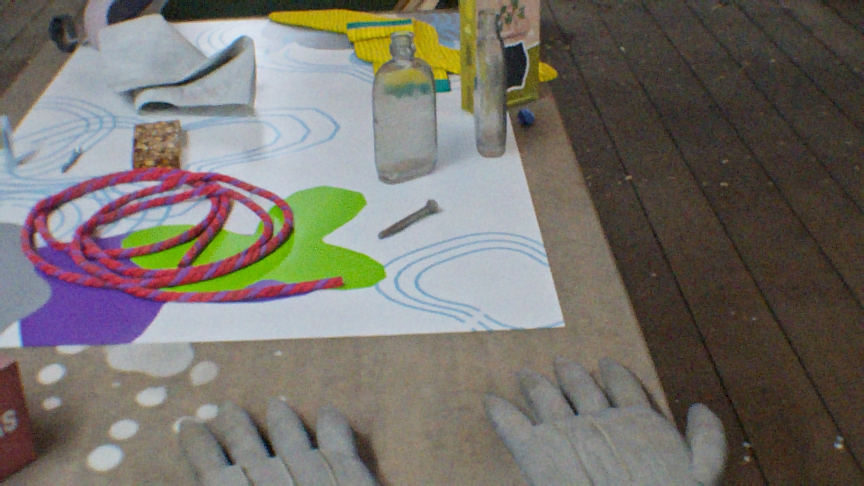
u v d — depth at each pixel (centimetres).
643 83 363.8
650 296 244.2
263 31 150.8
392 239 96.9
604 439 66.5
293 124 120.7
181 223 100.0
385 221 99.9
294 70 136.3
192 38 148.8
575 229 98.5
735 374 217.2
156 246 94.7
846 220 275.1
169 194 105.4
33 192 106.3
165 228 99.2
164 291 87.7
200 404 75.9
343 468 65.1
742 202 285.1
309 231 98.4
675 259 258.8
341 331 83.8
